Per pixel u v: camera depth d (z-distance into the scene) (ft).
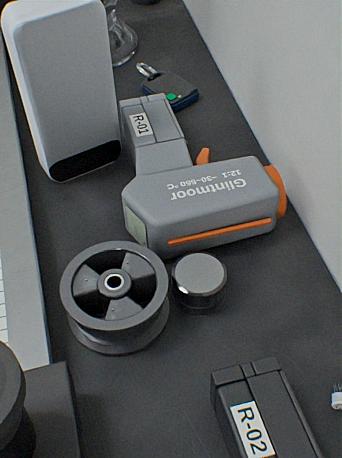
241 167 1.445
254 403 1.084
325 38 1.220
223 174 1.429
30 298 1.277
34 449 1.014
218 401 1.117
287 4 1.366
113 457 1.151
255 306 1.361
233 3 1.724
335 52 1.190
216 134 1.757
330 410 1.200
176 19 2.171
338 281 1.407
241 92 1.814
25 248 1.368
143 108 1.670
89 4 1.311
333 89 1.229
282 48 1.442
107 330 1.197
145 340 1.293
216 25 1.927
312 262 1.439
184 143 1.546
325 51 1.230
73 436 1.027
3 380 0.844
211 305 1.327
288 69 1.431
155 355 1.287
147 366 1.271
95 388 1.242
